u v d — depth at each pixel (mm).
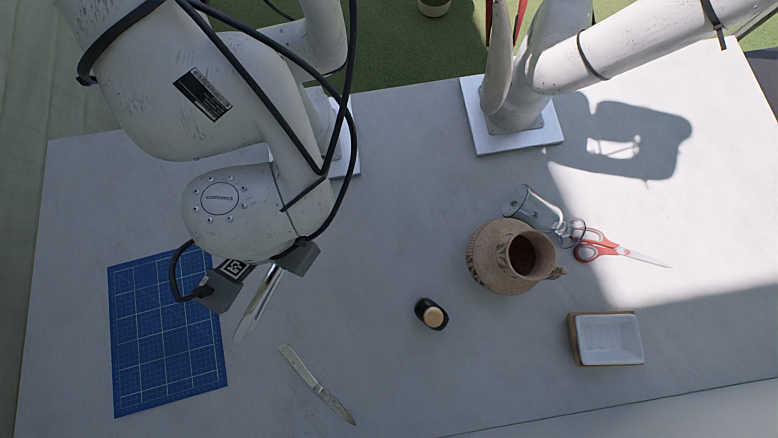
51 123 1041
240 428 572
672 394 573
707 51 742
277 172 252
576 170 677
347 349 600
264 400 582
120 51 181
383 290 625
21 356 860
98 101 1226
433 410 573
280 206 249
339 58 428
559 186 670
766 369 580
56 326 619
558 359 590
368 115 717
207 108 204
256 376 592
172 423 575
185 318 616
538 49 420
